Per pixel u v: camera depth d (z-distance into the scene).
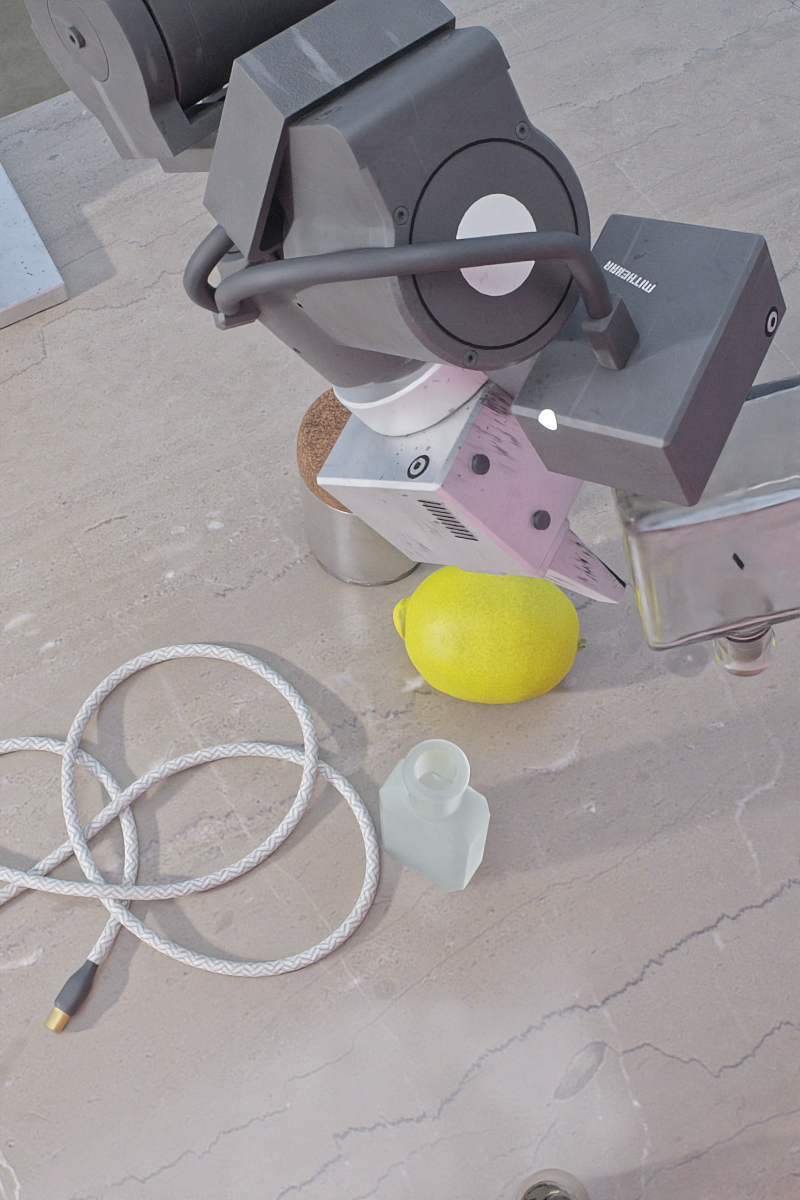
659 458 0.345
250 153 0.331
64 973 0.697
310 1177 0.654
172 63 0.335
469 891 0.716
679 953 0.701
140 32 0.325
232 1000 0.691
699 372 0.344
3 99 2.039
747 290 0.353
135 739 0.752
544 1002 0.690
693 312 0.352
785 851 0.724
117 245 0.902
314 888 0.716
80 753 0.741
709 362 0.345
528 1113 0.667
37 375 0.857
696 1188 0.650
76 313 0.878
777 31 0.992
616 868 0.721
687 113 0.954
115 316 0.877
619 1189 0.651
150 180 0.927
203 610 0.786
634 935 0.705
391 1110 0.668
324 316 0.355
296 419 0.842
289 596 0.790
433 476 0.397
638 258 0.367
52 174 0.930
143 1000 0.691
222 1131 0.663
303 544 0.805
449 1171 0.655
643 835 0.728
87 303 0.882
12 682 0.767
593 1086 0.672
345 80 0.317
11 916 0.709
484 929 0.707
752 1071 0.675
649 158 0.935
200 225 0.909
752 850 0.724
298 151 0.321
